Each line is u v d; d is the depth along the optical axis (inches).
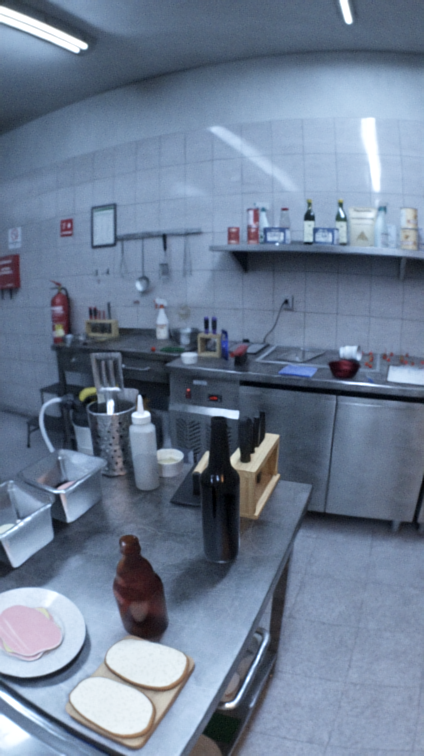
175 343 104.78
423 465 69.45
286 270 97.40
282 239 85.95
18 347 138.76
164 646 18.57
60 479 36.58
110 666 16.69
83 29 61.70
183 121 96.04
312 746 33.05
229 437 87.52
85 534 30.30
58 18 54.35
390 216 84.88
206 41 74.98
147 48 76.47
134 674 16.35
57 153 112.77
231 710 34.50
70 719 13.46
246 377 77.21
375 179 83.70
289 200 92.57
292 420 77.02
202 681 17.22
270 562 27.65
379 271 89.25
